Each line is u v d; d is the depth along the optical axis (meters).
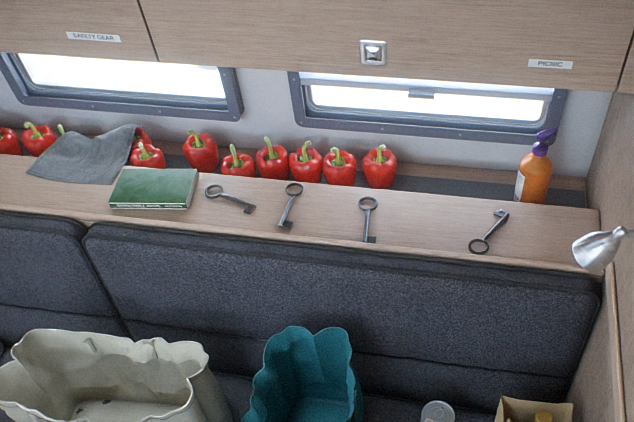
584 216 1.326
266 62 0.957
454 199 1.377
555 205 1.478
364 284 1.276
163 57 0.985
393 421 1.505
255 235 1.325
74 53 1.012
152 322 1.543
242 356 1.571
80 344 1.364
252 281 1.336
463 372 1.447
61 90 1.637
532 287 1.207
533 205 1.353
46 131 1.621
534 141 1.442
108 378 1.480
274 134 1.619
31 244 1.392
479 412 1.518
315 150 1.515
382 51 0.903
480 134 1.454
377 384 1.553
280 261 1.288
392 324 1.351
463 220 1.337
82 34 0.979
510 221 1.328
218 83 1.619
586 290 1.191
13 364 1.272
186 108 1.561
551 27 0.830
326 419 1.512
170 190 1.410
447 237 1.309
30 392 1.350
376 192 1.403
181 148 1.683
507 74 0.896
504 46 0.864
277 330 1.453
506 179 1.544
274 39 0.923
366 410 1.527
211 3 0.896
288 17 0.890
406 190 1.535
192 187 1.426
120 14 0.938
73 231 1.376
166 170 1.453
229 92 1.495
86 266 1.431
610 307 1.112
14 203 1.443
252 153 1.655
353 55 0.919
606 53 0.844
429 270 1.243
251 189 1.431
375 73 0.936
